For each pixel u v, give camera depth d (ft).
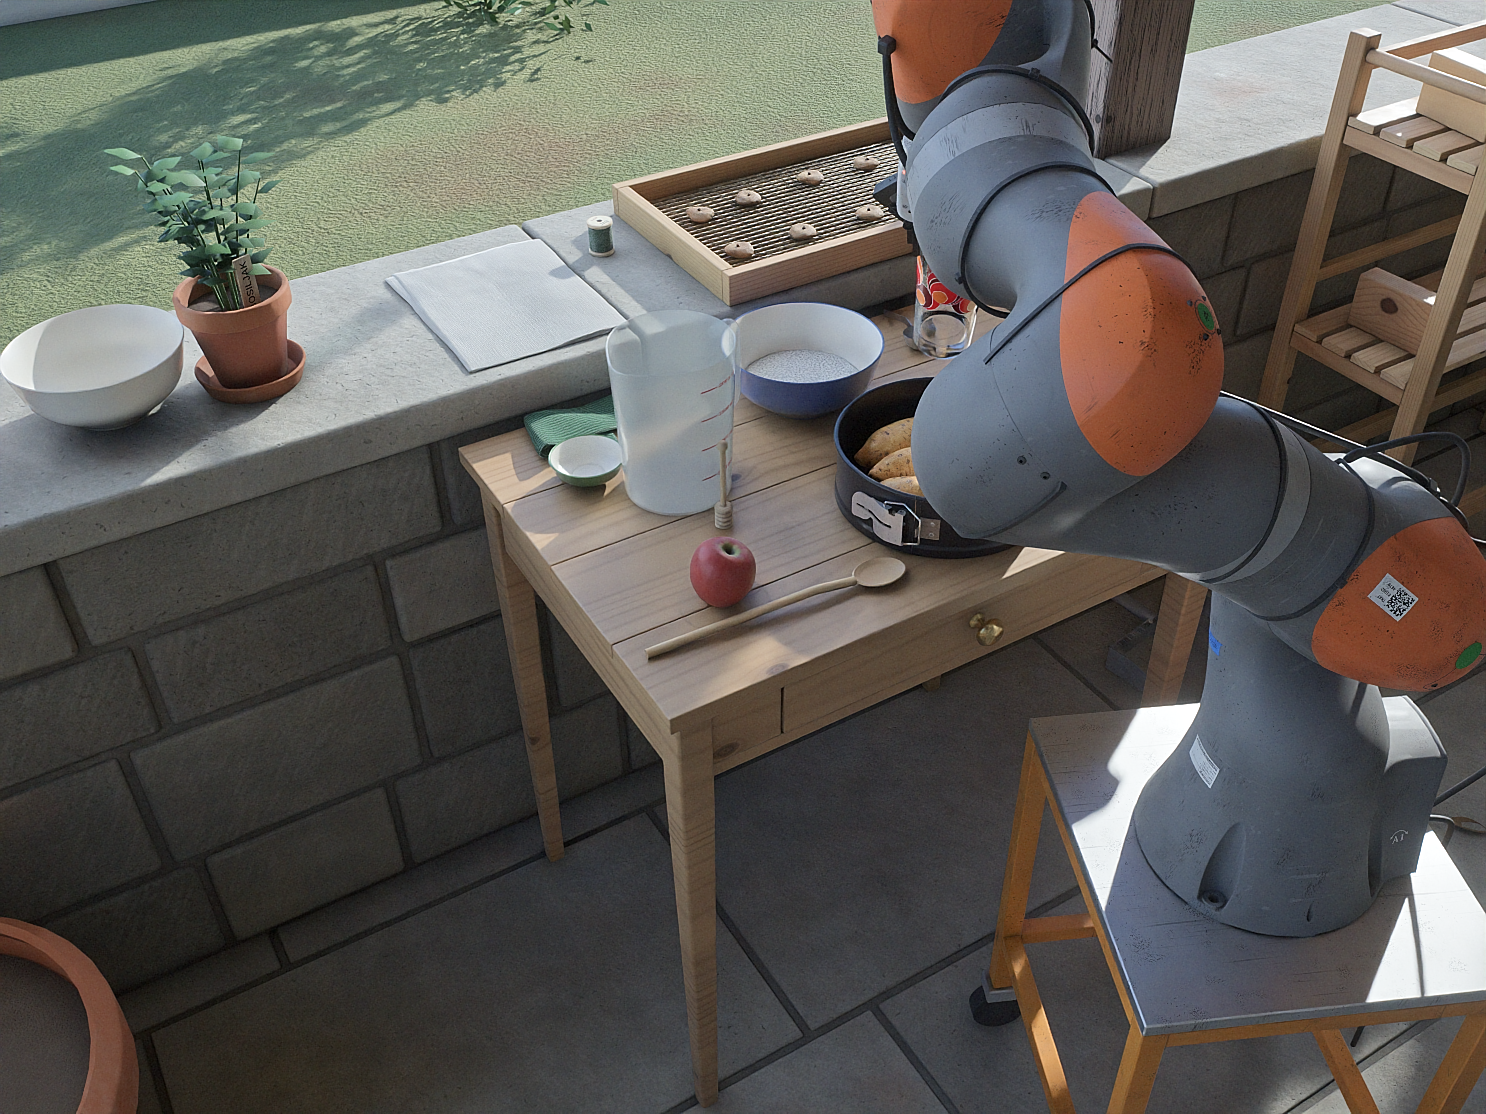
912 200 3.360
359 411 5.387
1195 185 7.087
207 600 5.496
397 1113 5.939
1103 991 6.365
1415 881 4.526
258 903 6.503
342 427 5.312
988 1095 5.972
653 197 6.747
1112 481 2.919
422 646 6.196
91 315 5.484
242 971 6.502
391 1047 6.184
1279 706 4.110
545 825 6.802
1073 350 2.809
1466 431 9.889
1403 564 3.470
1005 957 5.794
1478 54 8.322
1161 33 6.945
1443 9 8.977
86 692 5.434
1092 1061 6.091
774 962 6.506
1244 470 3.213
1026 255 3.010
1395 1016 4.246
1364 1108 5.196
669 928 6.662
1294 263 7.675
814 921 6.684
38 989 5.020
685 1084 6.028
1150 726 5.083
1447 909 4.439
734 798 7.295
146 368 5.527
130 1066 4.748
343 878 6.703
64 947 4.969
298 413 5.381
